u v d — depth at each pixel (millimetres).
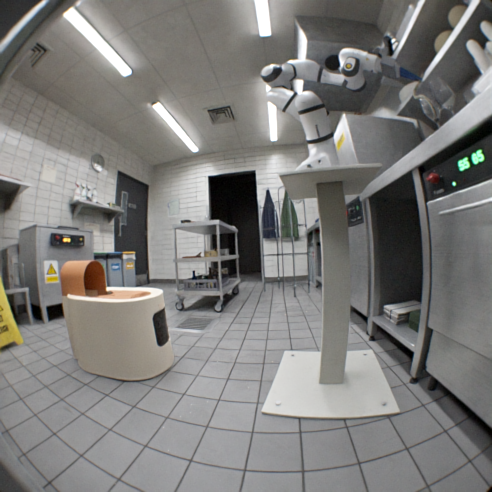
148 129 2660
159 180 3962
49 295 1193
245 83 1939
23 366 489
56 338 915
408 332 642
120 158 2947
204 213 3756
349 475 221
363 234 1050
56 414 331
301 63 672
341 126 1155
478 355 217
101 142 2439
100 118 2072
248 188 5357
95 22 684
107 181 2681
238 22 1071
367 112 1685
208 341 1186
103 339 677
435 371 373
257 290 2862
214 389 687
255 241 5436
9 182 910
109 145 2631
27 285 1136
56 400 398
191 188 3822
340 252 645
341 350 626
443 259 410
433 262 460
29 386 388
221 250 2464
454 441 145
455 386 261
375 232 949
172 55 1380
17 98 847
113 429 377
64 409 374
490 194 211
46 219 1615
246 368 853
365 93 1572
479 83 185
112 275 2212
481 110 157
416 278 940
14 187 1025
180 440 397
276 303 2064
